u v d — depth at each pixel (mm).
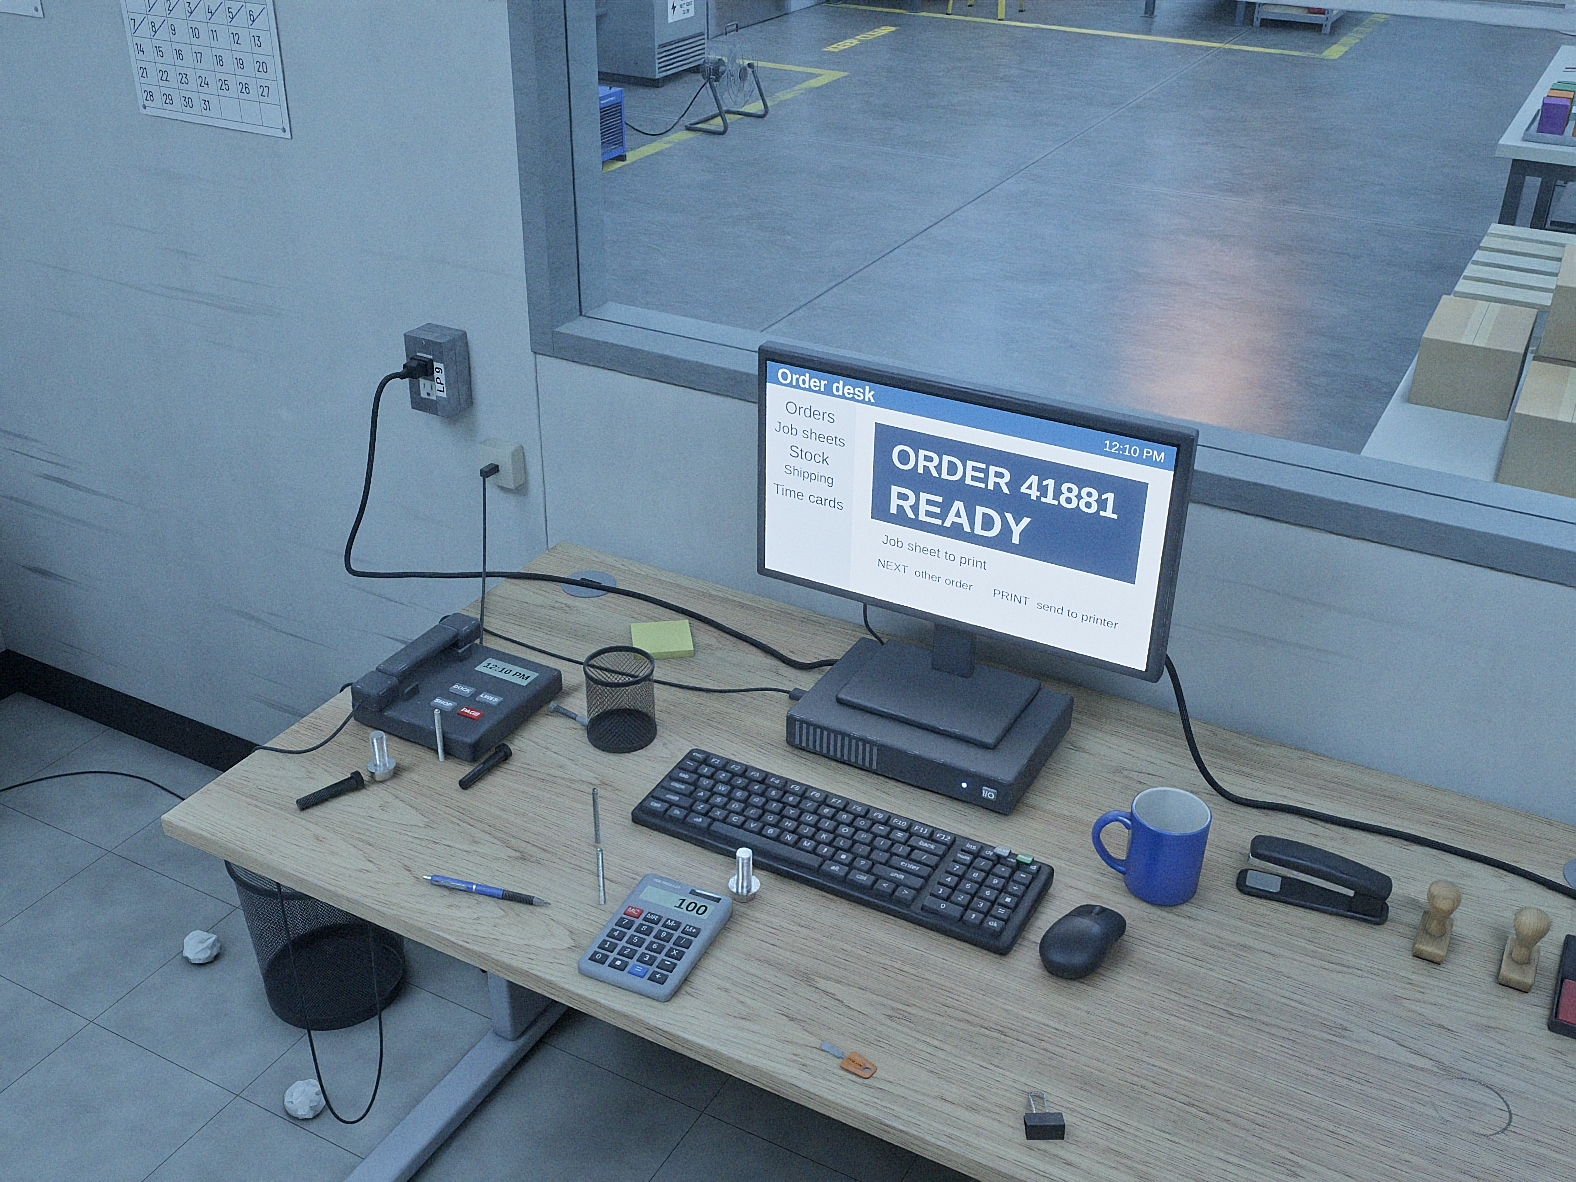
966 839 1711
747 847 1705
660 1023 1500
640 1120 2338
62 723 3202
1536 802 1821
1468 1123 1406
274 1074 2407
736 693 1989
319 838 1732
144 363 2667
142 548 2890
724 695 1984
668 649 2057
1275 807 1787
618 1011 1517
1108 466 1668
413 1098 2369
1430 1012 1523
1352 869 1626
